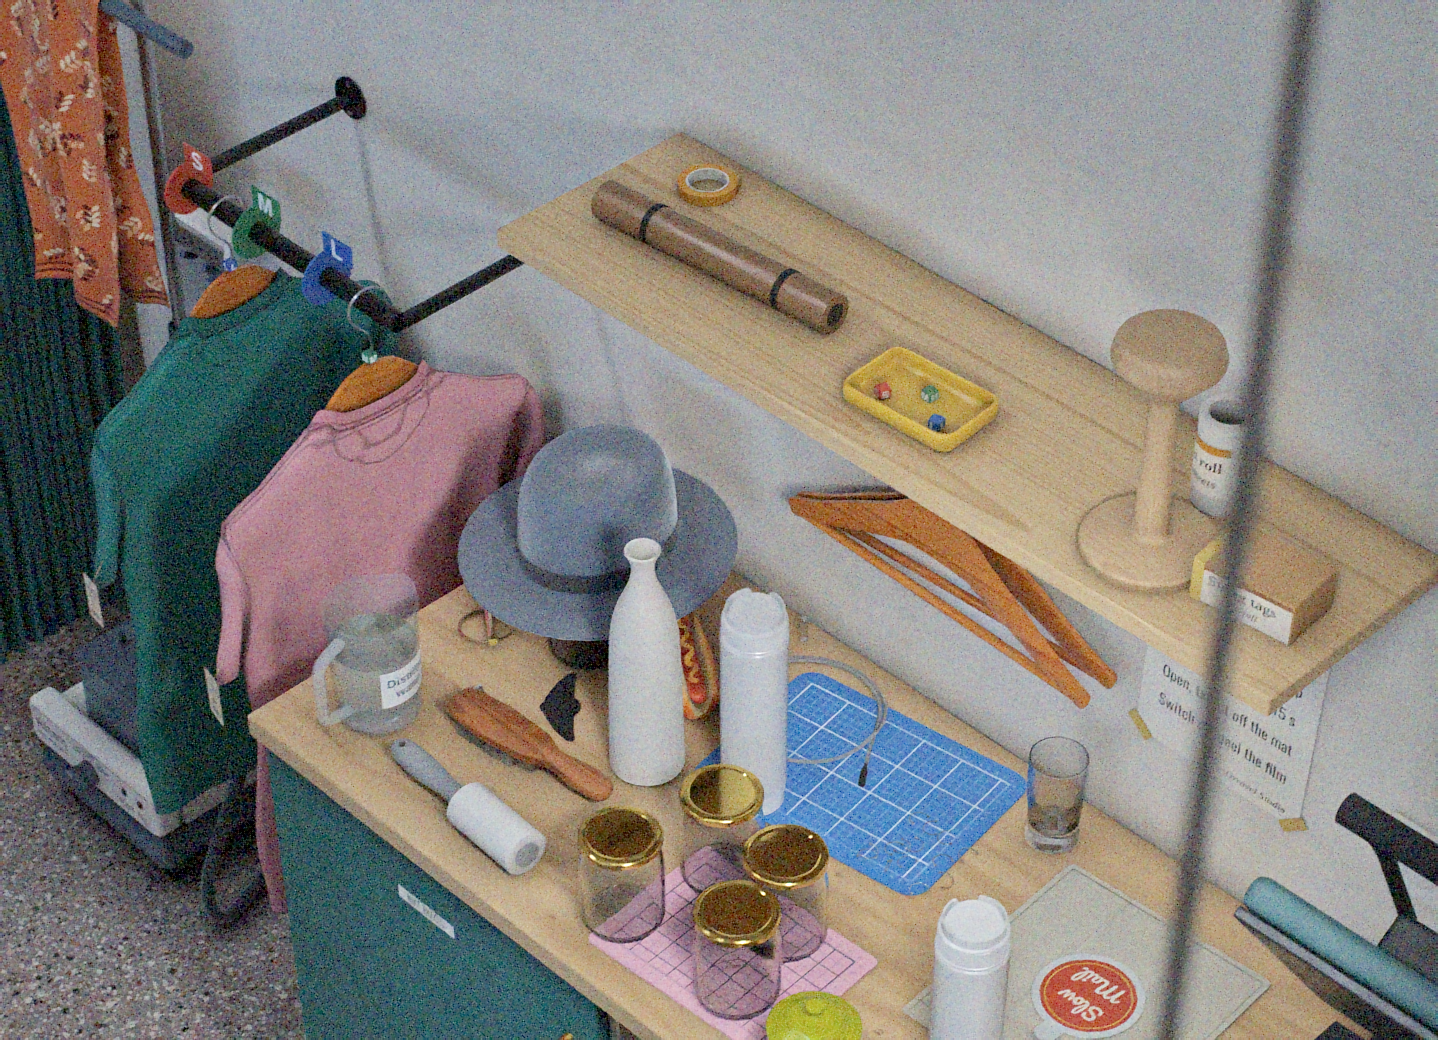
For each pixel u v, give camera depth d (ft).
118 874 14.738
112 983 14.227
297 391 12.566
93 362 14.622
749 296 10.316
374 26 12.123
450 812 10.970
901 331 10.185
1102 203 9.717
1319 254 9.166
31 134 13.073
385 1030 12.065
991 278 10.256
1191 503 9.556
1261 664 9.021
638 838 10.480
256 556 11.652
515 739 11.233
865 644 11.738
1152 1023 10.419
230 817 14.080
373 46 12.194
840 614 11.762
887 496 10.974
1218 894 10.876
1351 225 9.021
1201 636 9.107
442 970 11.442
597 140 11.438
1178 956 0.713
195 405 12.157
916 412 9.848
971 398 9.888
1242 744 10.457
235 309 12.111
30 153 13.160
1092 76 9.484
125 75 13.707
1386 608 9.213
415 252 12.683
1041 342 10.152
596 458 11.384
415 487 12.055
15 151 13.625
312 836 11.696
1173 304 9.706
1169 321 8.946
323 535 11.813
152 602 12.499
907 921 10.764
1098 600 9.245
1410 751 9.892
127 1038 13.983
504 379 12.163
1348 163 8.916
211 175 11.818
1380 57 8.644
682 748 11.235
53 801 15.091
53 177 13.117
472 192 12.182
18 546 14.826
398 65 12.132
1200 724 0.667
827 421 9.829
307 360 12.531
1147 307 9.795
